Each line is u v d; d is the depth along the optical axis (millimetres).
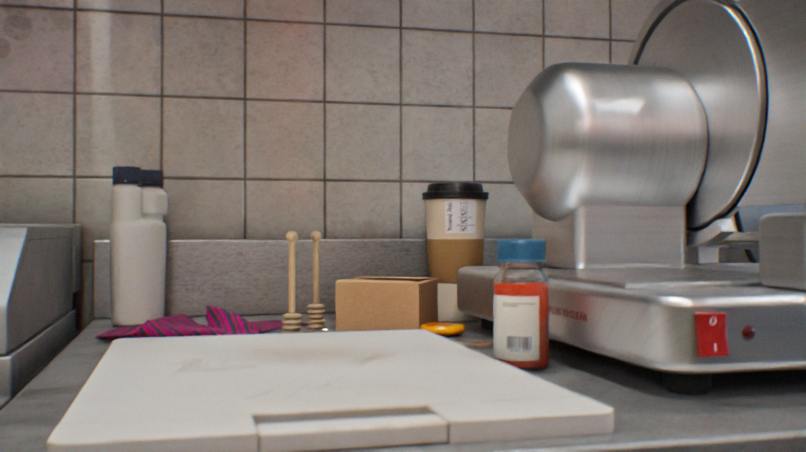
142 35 1110
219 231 1129
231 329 914
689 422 497
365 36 1181
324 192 1164
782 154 763
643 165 838
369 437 436
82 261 1088
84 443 404
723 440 463
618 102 834
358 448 435
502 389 536
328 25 1169
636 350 581
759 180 793
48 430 479
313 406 485
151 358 666
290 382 561
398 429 440
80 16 1092
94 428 432
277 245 1122
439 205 1024
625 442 452
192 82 1124
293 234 862
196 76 1125
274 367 622
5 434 469
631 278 673
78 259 1050
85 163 1091
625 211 865
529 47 1239
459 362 644
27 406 543
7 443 450
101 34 1098
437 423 446
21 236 725
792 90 750
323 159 1164
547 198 867
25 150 1074
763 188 788
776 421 499
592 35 1263
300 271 1128
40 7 1080
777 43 770
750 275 714
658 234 873
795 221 588
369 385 550
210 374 592
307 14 1162
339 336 801
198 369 613
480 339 870
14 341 681
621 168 833
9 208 1068
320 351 703
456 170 1209
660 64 949
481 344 805
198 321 1042
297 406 485
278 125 1150
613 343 612
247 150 1140
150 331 840
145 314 987
